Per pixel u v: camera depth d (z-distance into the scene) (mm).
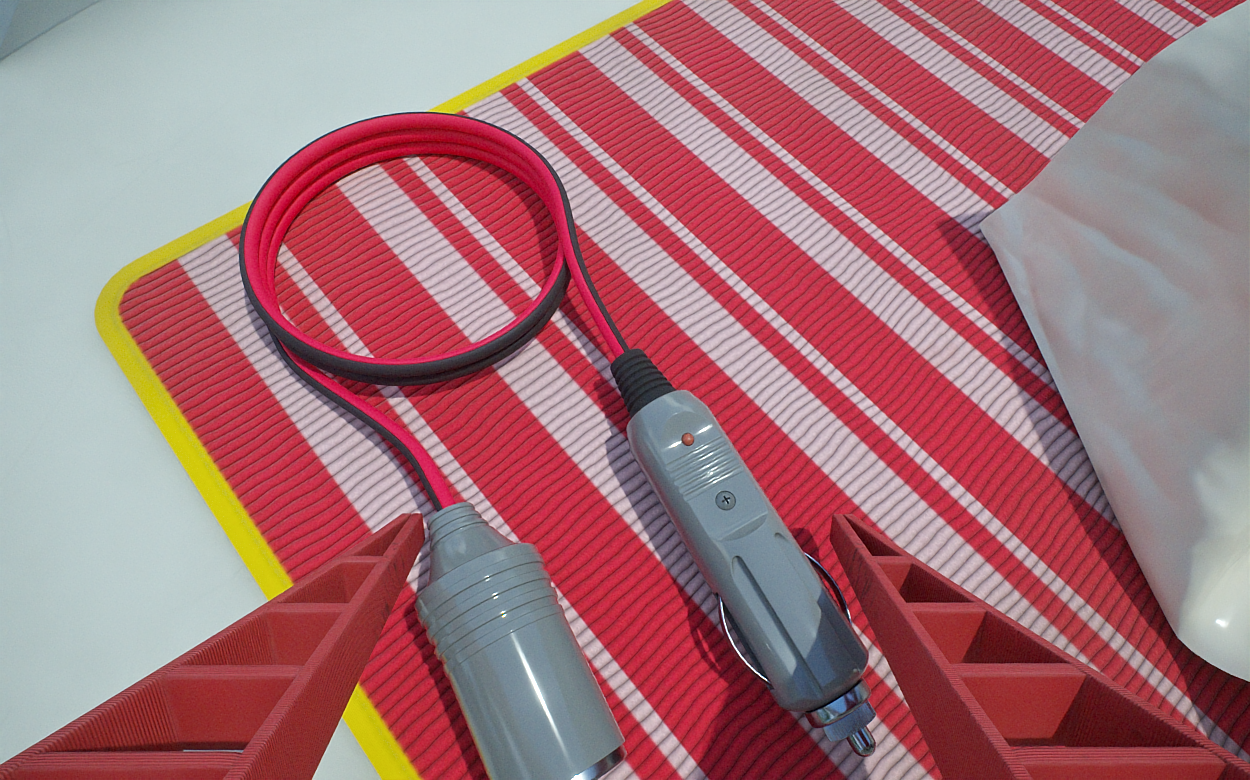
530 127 192
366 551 121
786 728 130
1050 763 74
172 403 149
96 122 185
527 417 154
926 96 208
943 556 147
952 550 147
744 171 190
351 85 198
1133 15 233
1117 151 148
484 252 172
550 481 148
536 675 108
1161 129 139
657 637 135
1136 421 146
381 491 144
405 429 150
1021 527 151
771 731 129
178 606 134
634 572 141
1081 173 157
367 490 144
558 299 160
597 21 217
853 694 116
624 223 179
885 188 191
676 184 186
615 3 221
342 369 143
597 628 135
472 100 194
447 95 199
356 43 205
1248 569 140
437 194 179
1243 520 128
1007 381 167
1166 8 236
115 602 134
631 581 140
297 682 85
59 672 128
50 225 170
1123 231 150
